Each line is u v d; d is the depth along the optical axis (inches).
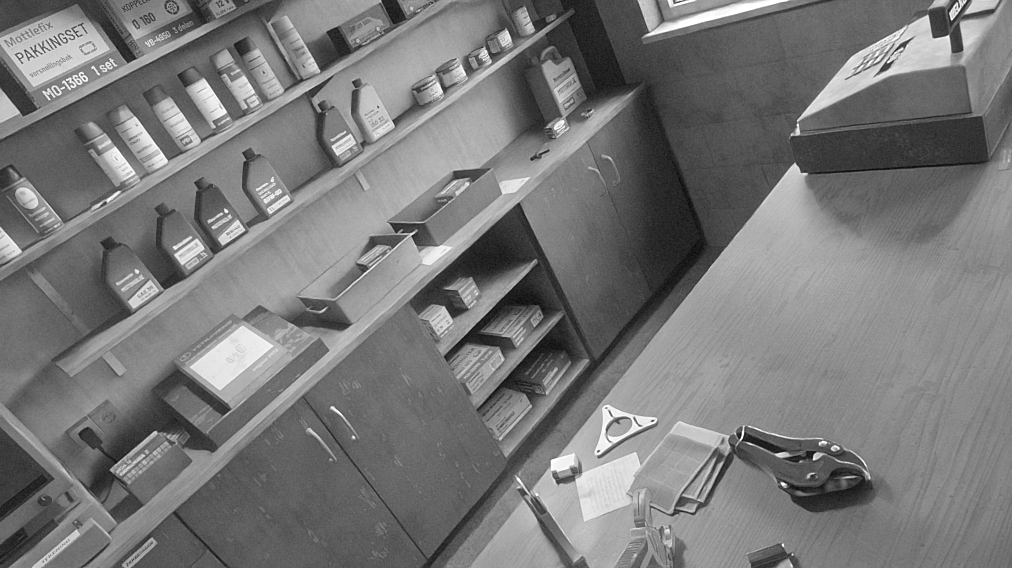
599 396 114.30
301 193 94.78
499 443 109.38
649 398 50.68
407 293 91.20
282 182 91.61
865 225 56.16
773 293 54.25
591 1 118.90
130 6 78.90
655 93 122.33
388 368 90.55
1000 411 37.57
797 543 36.51
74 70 76.33
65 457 83.29
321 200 102.64
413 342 92.84
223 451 77.29
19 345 79.65
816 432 41.74
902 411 40.29
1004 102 57.06
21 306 79.55
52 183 80.78
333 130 95.54
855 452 39.44
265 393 81.45
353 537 88.68
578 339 115.20
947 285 46.83
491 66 109.23
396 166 110.59
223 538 77.88
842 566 34.49
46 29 74.45
